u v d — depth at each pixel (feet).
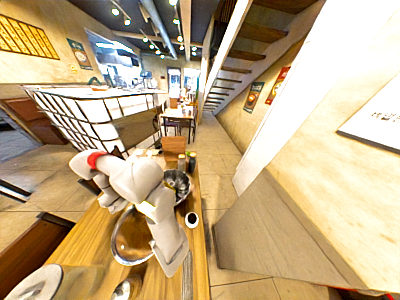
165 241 0.664
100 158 0.607
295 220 0.867
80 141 4.057
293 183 0.913
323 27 1.678
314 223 0.740
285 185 0.988
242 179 4.094
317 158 0.746
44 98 3.188
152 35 11.394
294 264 0.848
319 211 0.716
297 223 0.850
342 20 1.457
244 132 7.332
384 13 1.122
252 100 6.485
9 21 4.605
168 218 0.652
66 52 7.006
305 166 0.823
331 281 0.623
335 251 0.614
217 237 2.856
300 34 3.550
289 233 0.910
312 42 1.836
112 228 1.492
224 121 11.420
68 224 1.461
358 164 0.556
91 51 8.860
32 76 5.478
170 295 1.058
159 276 1.162
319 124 0.741
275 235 1.052
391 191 0.456
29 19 5.227
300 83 2.039
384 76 0.484
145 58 18.762
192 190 2.198
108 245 1.332
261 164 3.083
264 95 5.456
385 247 0.460
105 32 10.206
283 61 4.351
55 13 6.260
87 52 8.508
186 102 10.777
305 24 3.390
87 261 1.190
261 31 4.013
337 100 0.649
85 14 8.110
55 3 6.223
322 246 0.672
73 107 2.863
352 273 0.539
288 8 3.484
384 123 0.478
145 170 0.520
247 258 1.486
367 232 0.513
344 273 0.567
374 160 0.505
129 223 1.238
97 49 15.831
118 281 1.096
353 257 0.551
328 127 0.691
